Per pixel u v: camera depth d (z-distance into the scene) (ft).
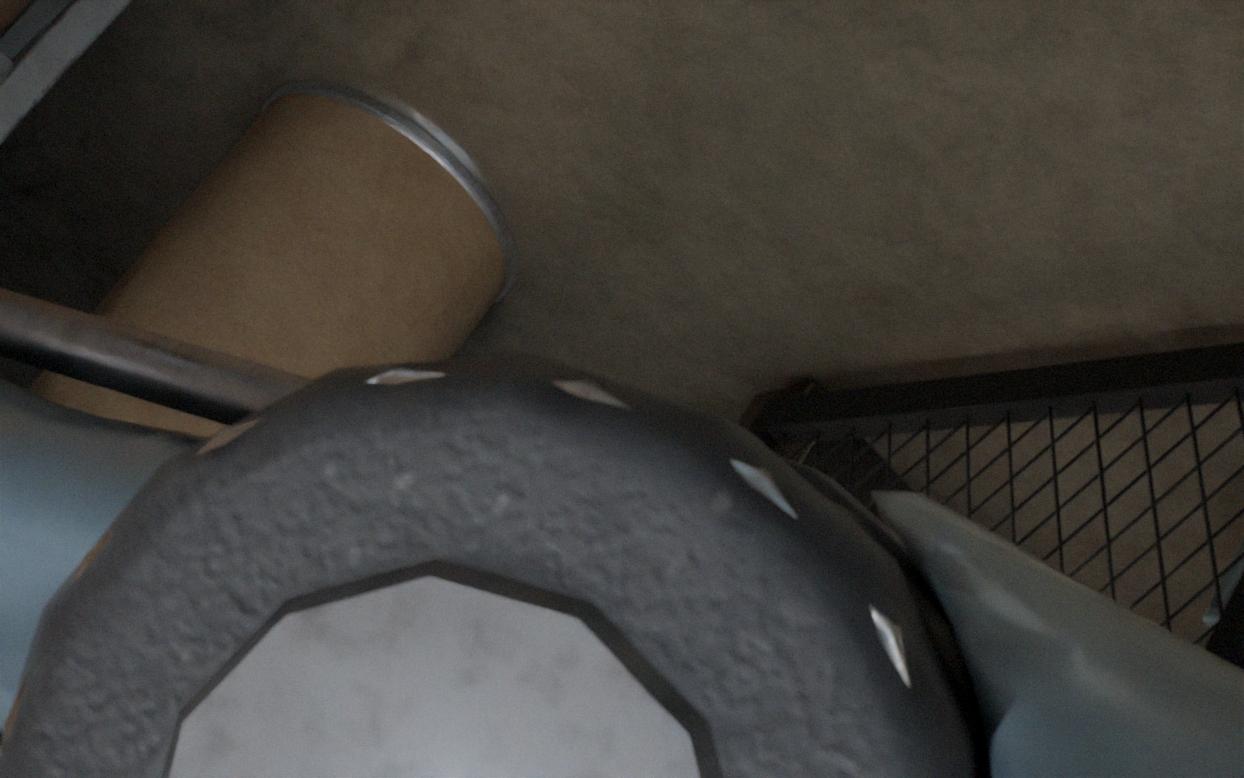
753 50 7.831
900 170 7.898
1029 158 7.443
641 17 8.044
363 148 9.457
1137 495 8.655
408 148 9.501
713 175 8.582
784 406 9.045
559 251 9.696
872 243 8.345
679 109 8.364
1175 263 7.433
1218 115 6.760
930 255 8.196
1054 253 7.769
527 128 9.061
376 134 9.495
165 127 10.897
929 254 8.195
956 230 7.988
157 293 9.135
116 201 11.930
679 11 7.891
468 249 9.633
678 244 9.112
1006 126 7.382
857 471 9.455
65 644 0.167
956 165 7.696
